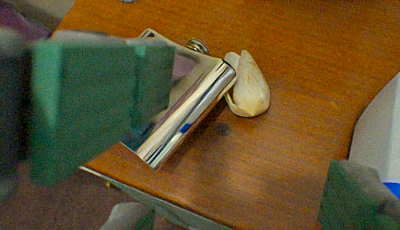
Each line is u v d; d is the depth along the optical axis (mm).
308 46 286
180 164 257
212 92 228
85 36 70
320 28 292
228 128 264
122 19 316
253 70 254
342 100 264
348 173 96
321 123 259
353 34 287
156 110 96
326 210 102
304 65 279
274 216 236
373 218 73
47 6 1038
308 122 260
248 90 241
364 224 80
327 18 295
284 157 251
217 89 229
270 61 284
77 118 52
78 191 1101
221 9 310
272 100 270
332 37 287
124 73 69
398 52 276
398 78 176
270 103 269
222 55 291
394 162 156
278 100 269
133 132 227
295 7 303
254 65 261
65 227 1060
